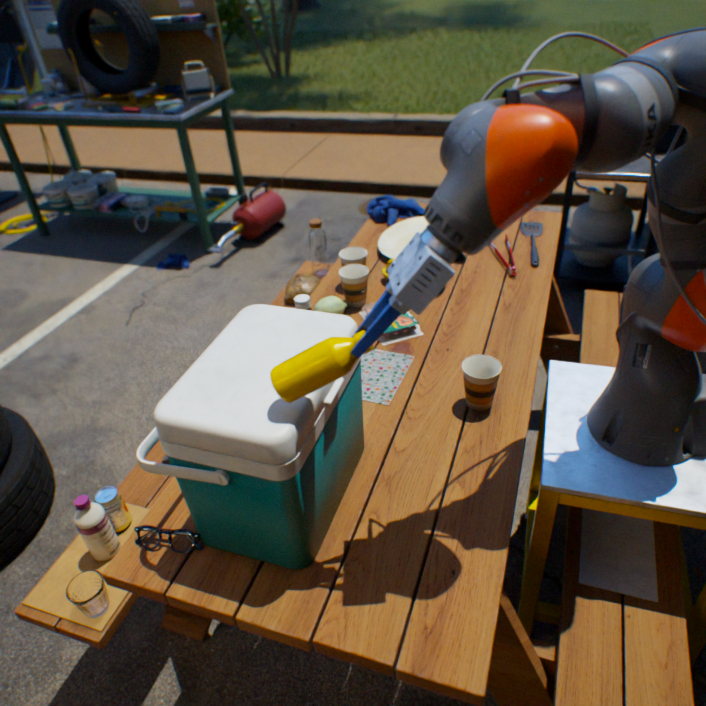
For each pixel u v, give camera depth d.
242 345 1.100
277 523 1.018
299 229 4.107
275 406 0.955
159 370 2.903
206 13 3.559
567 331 2.232
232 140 3.945
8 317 3.426
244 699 1.640
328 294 1.894
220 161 5.114
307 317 1.161
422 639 0.977
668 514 1.226
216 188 4.208
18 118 3.794
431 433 1.359
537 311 1.728
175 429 0.953
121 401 2.731
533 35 8.650
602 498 1.252
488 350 1.595
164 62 3.834
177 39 3.714
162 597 1.090
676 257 1.050
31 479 2.107
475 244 0.788
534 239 2.055
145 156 5.387
